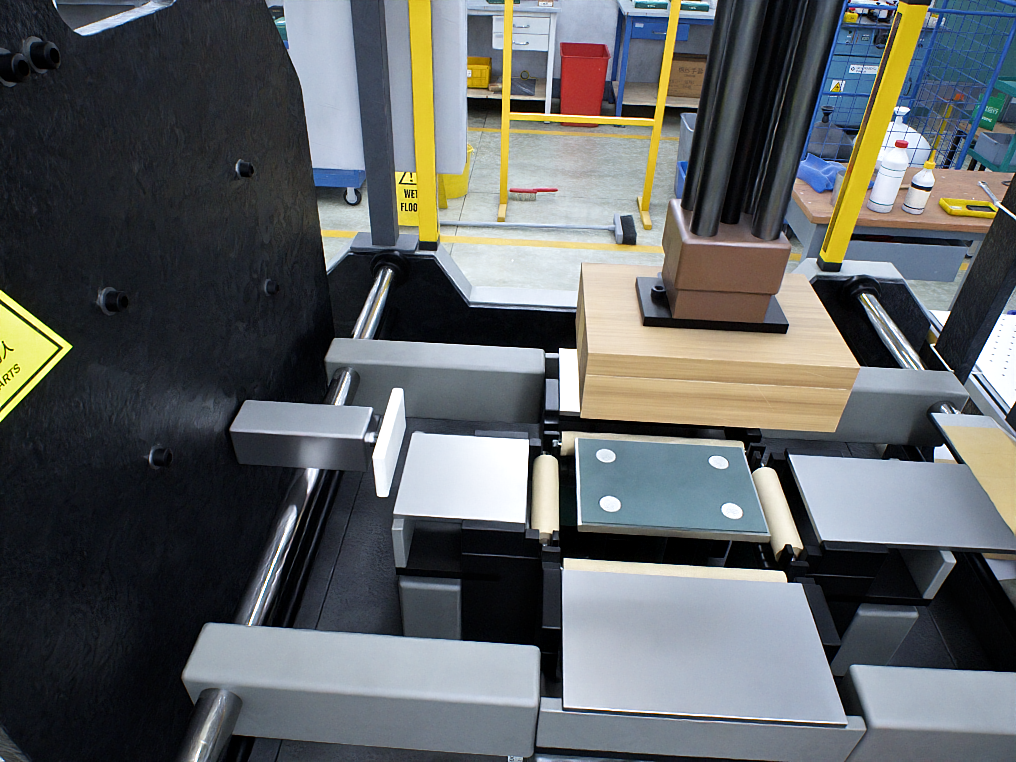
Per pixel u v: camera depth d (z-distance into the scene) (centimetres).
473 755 75.7
